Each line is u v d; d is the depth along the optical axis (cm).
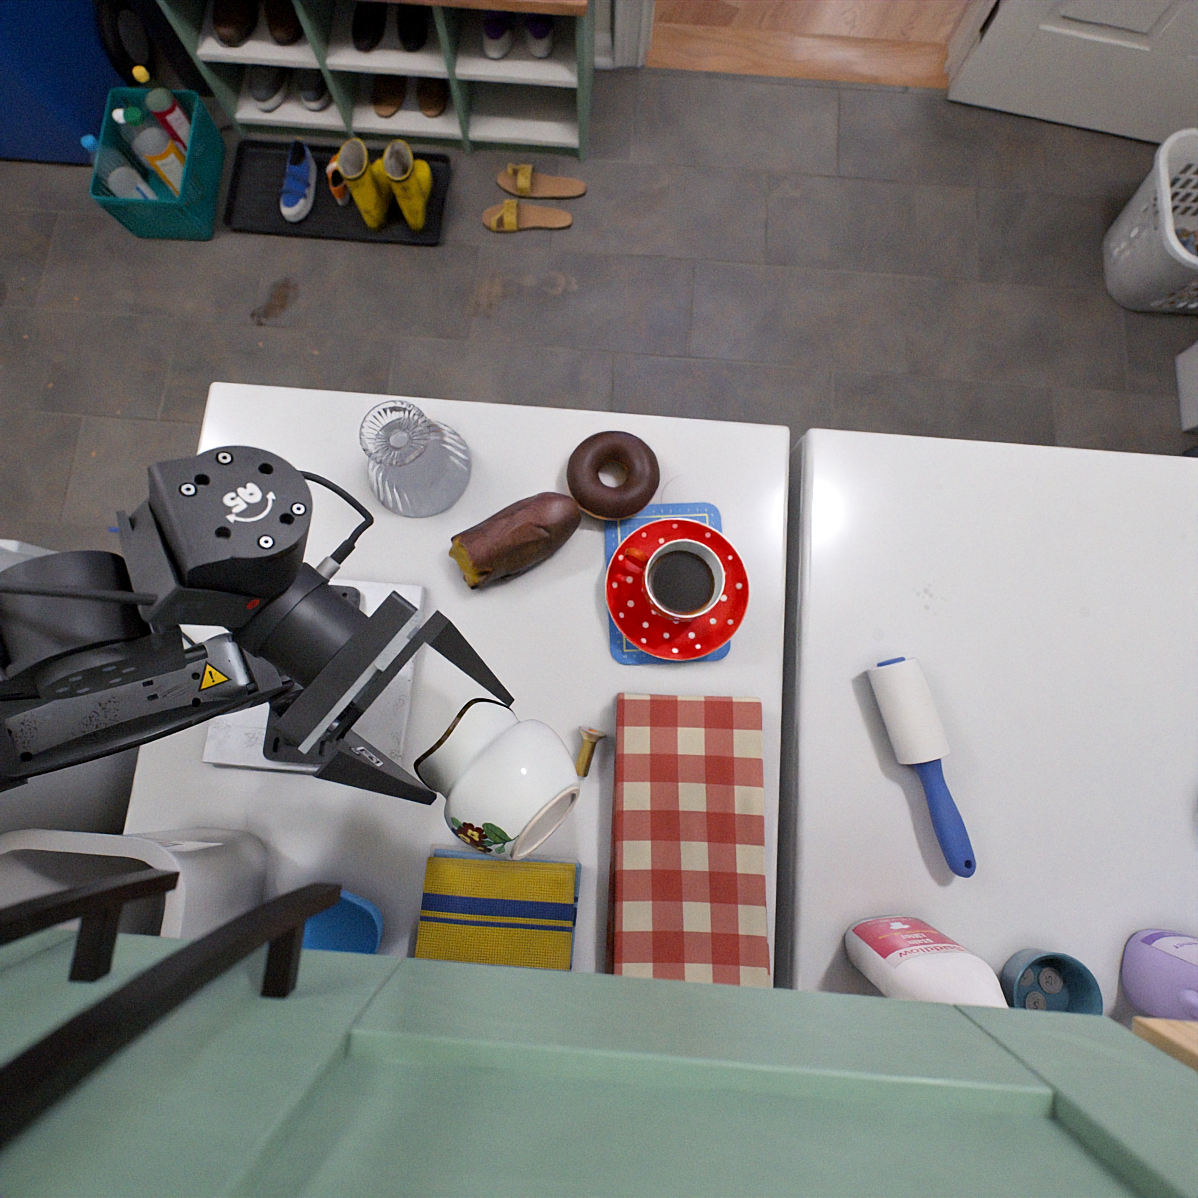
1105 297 190.2
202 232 187.2
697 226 193.3
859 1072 21.3
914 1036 24.0
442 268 190.4
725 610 72.6
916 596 74.6
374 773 39.8
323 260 190.6
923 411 183.7
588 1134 18.4
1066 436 182.7
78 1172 14.4
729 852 66.1
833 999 26.7
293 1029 21.1
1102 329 188.4
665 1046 21.9
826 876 69.4
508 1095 19.8
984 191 195.9
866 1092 21.1
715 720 68.3
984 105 199.1
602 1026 22.9
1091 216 194.7
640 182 195.7
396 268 190.3
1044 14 172.8
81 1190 14.0
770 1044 22.6
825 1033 23.7
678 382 184.8
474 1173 16.5
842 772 71.2
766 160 197.3
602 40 195.8
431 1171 16.5
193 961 17.4
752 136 198.7
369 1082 19.9
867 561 75.3
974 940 68.4
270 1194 15.3
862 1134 19.3
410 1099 19.3
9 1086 12.1
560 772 42.7
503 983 25.7
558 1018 23.2
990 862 69.7
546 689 72.6
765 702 72.5
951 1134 19.7
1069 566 75.3
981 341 187.5
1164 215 164.5
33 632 31.5
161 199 193.4
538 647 73.4
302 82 185.8
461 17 173.6
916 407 183.9
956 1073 21.7
